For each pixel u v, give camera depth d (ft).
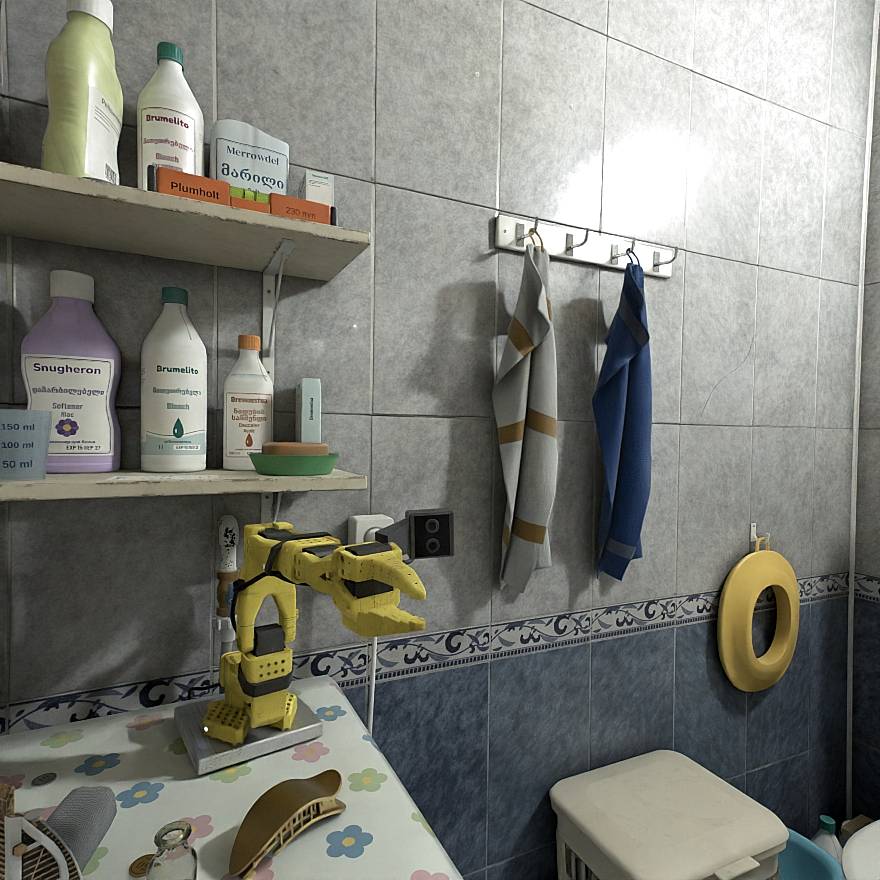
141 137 2.495
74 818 1.585
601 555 3.978
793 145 4.801
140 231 2.382
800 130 4.834
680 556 4.356
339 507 3.164
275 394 2.995
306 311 3.056
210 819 1.821
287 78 2.986
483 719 3.615
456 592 3.506
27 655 2.558
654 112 4.114
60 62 2.170
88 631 2.655
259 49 2.923
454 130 3.416
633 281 3.647
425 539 1.670
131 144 2.685
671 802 3.602
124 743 2.248
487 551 3.598
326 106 3.078
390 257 3.259
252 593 2.074
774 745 4.892
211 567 2.879
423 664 3.418
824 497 5.125
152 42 2.715
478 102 3.483
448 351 3.437
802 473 4.983
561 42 3.742
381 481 3.268
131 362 2.702
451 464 3.466
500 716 3.669
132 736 2.298
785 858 4.418
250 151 2.674
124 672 2.724
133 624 2.734
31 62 2.518
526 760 3.766
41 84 2.534
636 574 4.161
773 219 4.721
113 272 2.662
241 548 2.940
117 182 2.432
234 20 2.869
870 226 5.212
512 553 3.476
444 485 3.449
